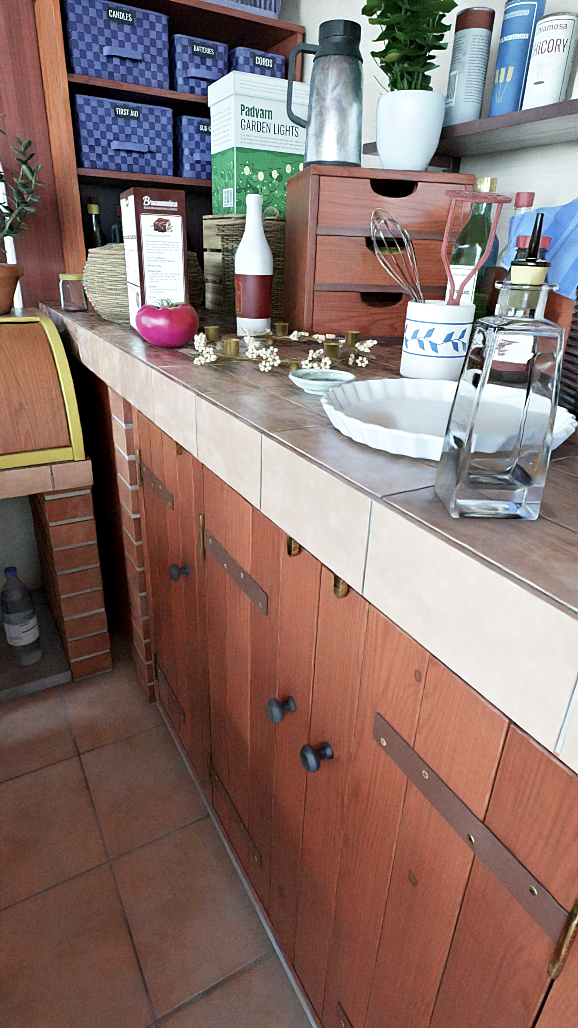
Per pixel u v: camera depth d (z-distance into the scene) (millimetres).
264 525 768
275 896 1011
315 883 839
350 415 673
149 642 1544
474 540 405
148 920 1113
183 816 1319
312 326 1216
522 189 1231
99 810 1326
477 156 1314
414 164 1117
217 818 1263
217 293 1743
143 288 1147
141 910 1130
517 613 356
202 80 1692
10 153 1720
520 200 1135
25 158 1380
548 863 432
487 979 523
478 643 391
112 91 1607
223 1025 967
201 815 1323
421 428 633
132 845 1251
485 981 526
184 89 1679
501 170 1267
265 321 1236
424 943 606
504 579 361
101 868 1203
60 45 1480
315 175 1096
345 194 1118
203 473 945
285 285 1408
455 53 1110
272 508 633
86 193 1884
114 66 1570
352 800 690
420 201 1146
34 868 1198
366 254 1171
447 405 735
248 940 1087
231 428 693
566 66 1006
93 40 1524
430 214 1160
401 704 563
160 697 1562
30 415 1363
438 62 1361
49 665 1714
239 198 1573
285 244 1386
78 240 1670
